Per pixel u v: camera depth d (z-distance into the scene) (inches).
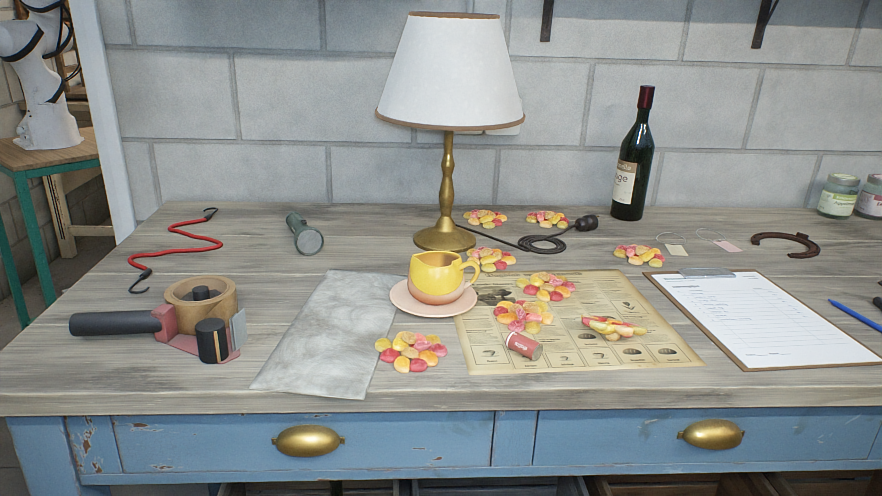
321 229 49.67
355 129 53.75
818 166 58.02
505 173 56.31
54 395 28.82
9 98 106.50
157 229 48.47
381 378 30.79
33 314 101.01
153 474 32.90
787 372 32.53
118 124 52.27
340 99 52.61
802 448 35.00
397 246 46.88
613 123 55.00
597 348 34.11
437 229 47.15
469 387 30.33
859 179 54.97
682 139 56.02
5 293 105.73
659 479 61.99
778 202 59.24
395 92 40.69
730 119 55.52
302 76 51.64
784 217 56.45
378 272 42.42
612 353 33.68
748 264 45.92
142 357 31.81
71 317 31.96
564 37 51.70
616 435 33.75
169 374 30.50
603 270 43.99
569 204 57.97
